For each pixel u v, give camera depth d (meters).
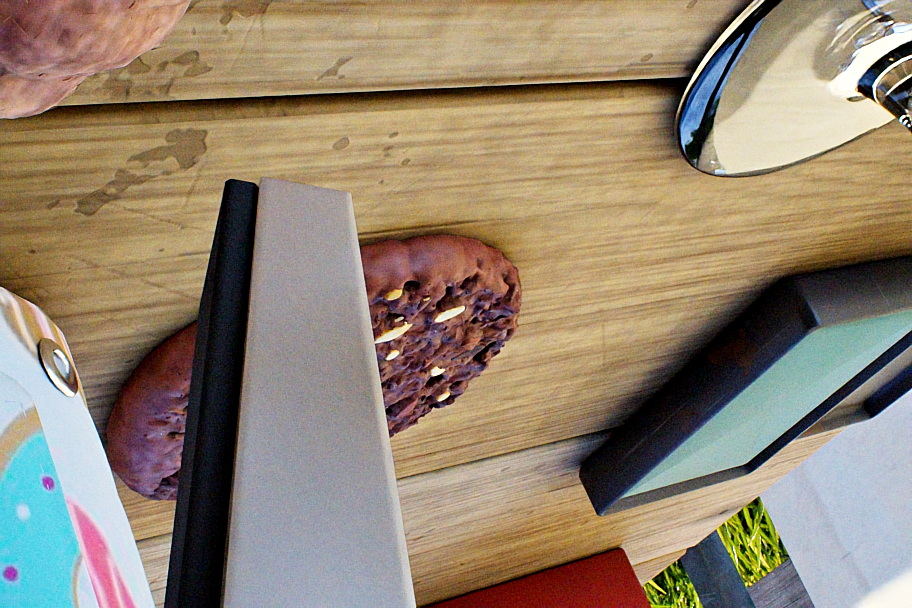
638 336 0.386
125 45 0.134
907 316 0.424
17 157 0.206
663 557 0.661
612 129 0.277
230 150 0.227
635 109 0.274
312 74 0.218
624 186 0.302
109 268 0.242
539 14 0.231
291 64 0.214
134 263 0.244
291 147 0.234
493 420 0.394
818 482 1.026
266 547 0.072
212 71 0.207
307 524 0.073
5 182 0.209
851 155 0.341
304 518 0.073
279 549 0.072
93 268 0.240
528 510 0.488
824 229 0.377
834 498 1.016
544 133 0.267
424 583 0.512
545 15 0.232
